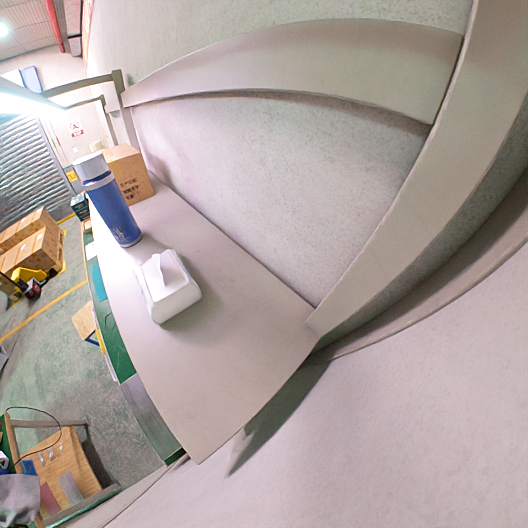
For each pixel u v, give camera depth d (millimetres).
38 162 1748
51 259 1677
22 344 1069
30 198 1898
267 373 228
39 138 1565
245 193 309
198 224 450
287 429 173
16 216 1791
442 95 51
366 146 133
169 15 161
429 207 82
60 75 1244
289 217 260
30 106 178
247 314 290
